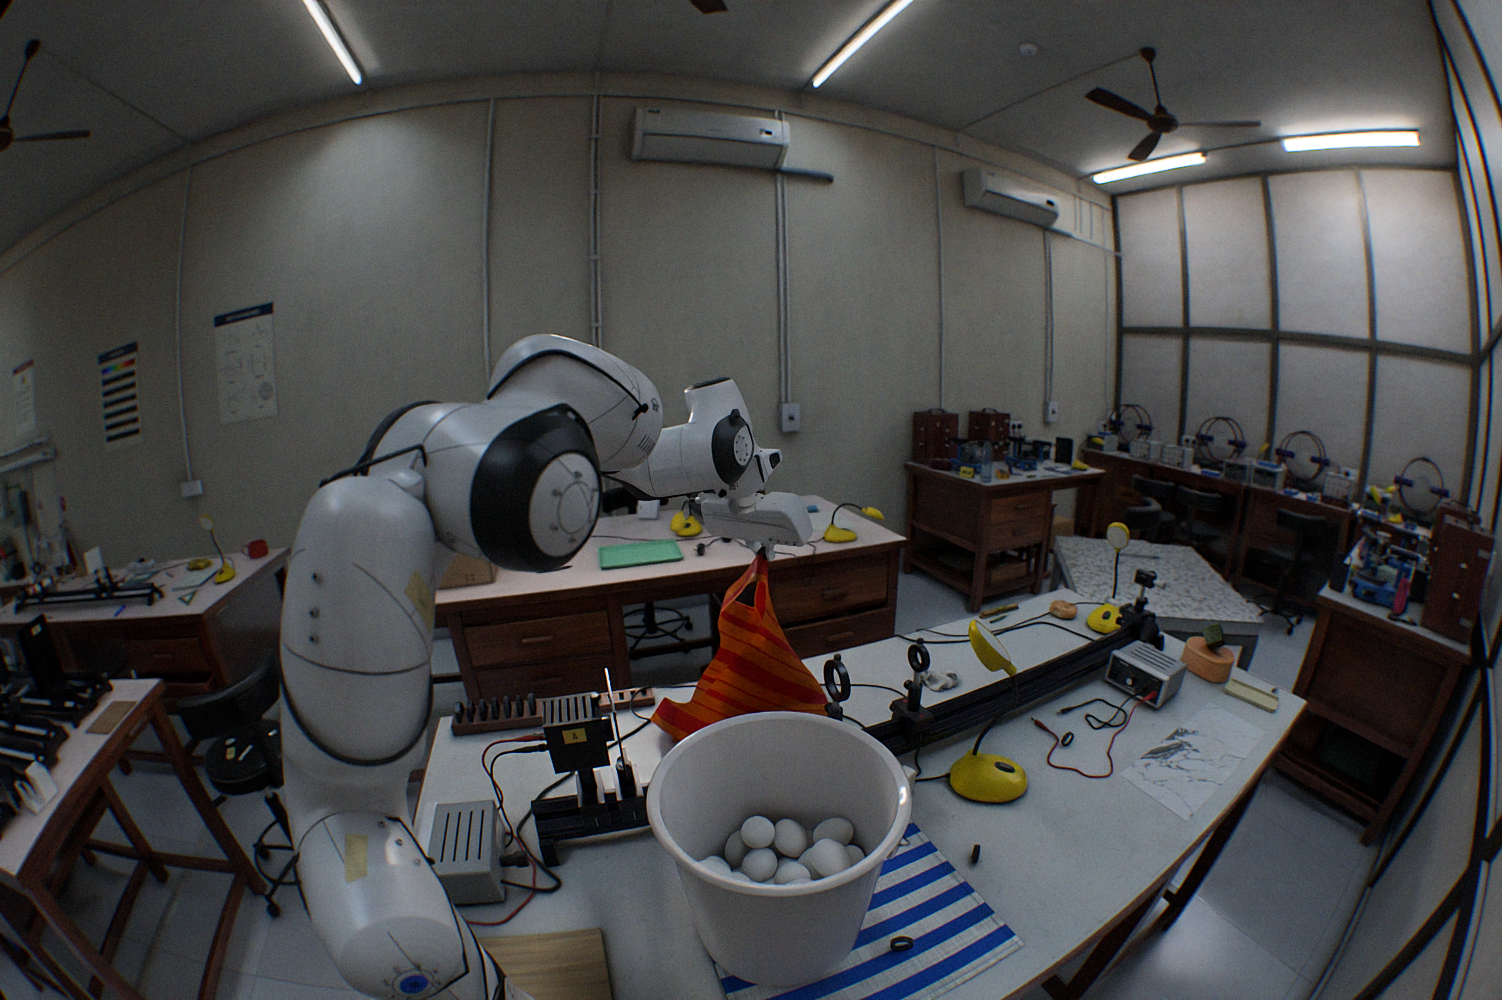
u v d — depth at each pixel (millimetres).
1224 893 1029
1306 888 861
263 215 2027
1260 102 1764
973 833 699
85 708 561
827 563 2079
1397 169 1398
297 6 1080
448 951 228
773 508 809
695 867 406
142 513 2010
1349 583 1213
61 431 1508
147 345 1826
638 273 3016
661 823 462
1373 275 1959
